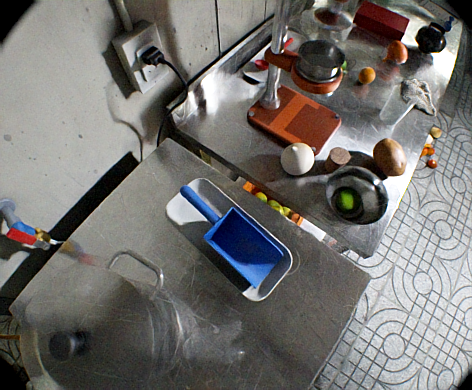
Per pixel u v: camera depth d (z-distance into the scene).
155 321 0.322
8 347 1.171
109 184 0.648
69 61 0.383
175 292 0.462
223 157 0.648
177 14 0.508
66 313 0.284
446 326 1.235
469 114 1.843
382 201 0.555
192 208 0.525
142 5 0.429
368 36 0.860
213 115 0.702
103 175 0.611
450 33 0.914
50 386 0.253
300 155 0.566
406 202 1.529
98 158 0.566
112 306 0.293
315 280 0.471
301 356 0.420
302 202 0.599
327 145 0.663
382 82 0.762
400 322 1.256
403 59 0.756
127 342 0.278
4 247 0.461
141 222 0.516
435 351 1.187
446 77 0.788
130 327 0.286
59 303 0.290
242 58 0.755
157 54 0.448
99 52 0.419
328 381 1.154
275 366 0.414
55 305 0.289
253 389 0.400
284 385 0.402
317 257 0.488
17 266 0.516
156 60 0.448
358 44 0.838
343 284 0.468
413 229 1.460
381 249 1.414
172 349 0.388
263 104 0.686
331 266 0.481
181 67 0.620
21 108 0.358
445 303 1.285
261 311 0.450
